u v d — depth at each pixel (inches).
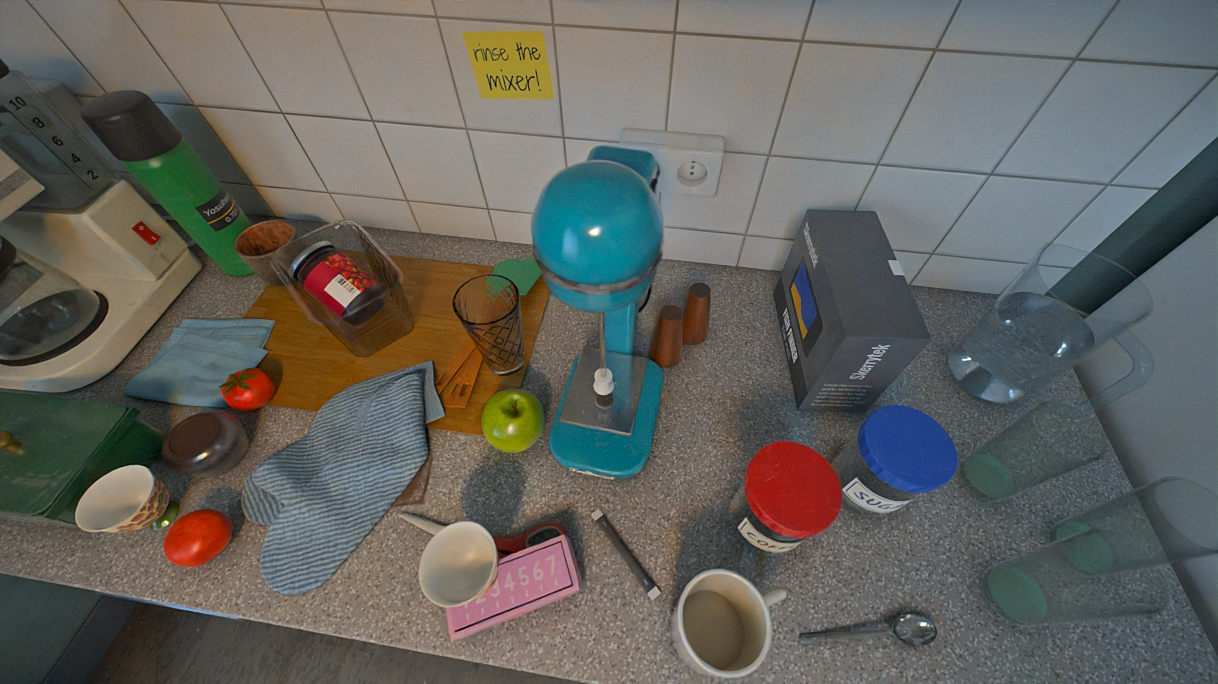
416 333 28.04
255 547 21.11
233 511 22.03
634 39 21.43
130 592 20.04
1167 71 19.41
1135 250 26.52
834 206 26.78
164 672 47.46
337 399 25.16
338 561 20.59
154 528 21.45
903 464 18.48
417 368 26.35
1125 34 18.65
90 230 25.00
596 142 25.81
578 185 12.59
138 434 22.45
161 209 34.90
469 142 27.00
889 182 25.13
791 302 26.62
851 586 20.24
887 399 25.63
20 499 19.26
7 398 22.02
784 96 22.43
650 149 23.76
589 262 12.50
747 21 20.21
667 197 27.98
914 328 20.09
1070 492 22.66
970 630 19.30
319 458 23.35
